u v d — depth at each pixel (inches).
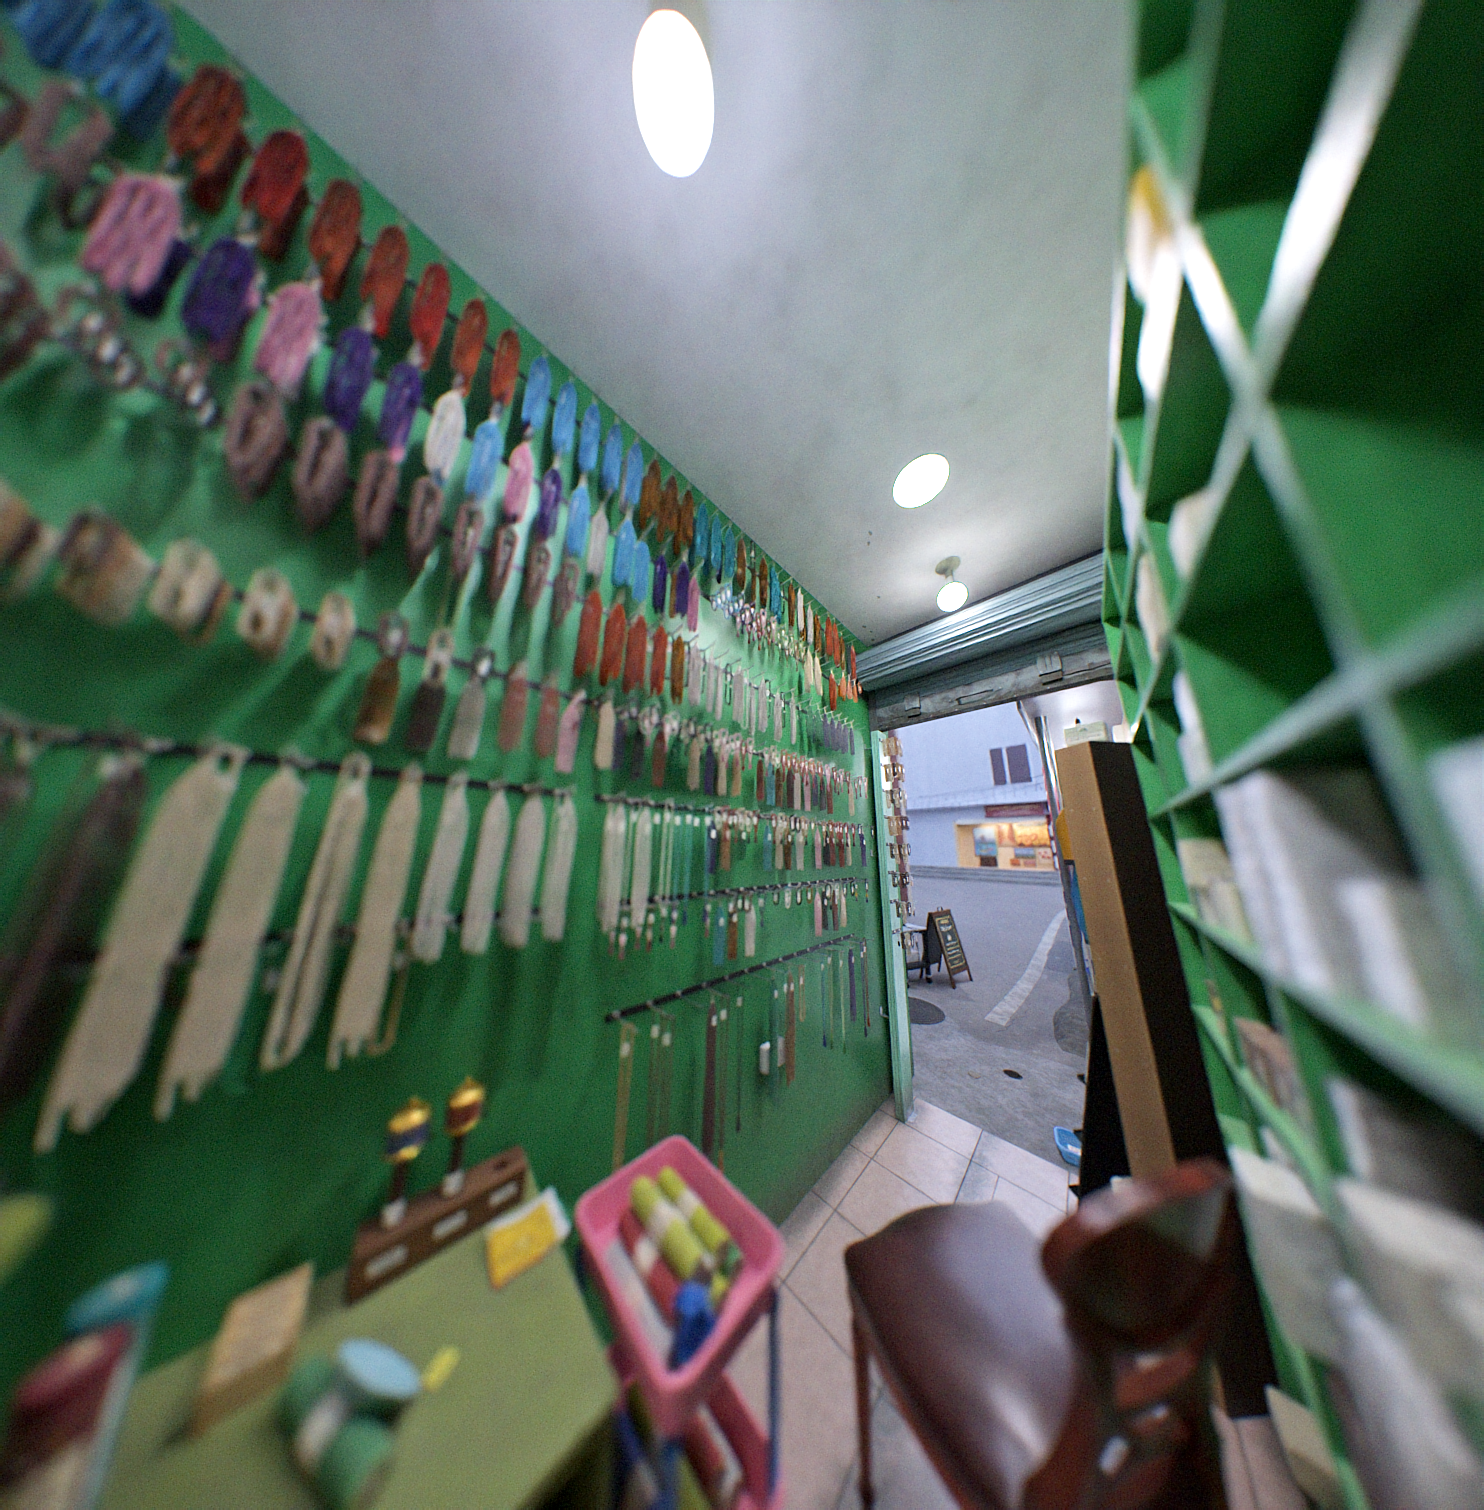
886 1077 81.44
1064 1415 22.60
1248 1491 31.21
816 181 33.54
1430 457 9.54
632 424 53.03
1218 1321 20.75
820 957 63.97
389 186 34.14
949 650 81.11
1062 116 30.40
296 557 27.24
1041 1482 19.34
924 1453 23.99
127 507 22.40
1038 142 31.53
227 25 27.51
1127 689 49.39
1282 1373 34.10
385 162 32.94
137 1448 16.84
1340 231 8.67
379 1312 21.86
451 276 38.06
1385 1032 11.63
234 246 23.91
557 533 42.63
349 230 28.48
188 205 25.83
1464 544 9.03
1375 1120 15.27
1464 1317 10.99
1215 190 13.37
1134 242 18.32
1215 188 13.33
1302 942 15.71
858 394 49.13
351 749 27.93
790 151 32.12
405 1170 25.19
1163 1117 40.99
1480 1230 13.22
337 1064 25.30
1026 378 47.19
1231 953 30.12
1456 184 8.04
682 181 33.64
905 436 54.00
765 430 53.52
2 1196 17.39
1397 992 11.82
